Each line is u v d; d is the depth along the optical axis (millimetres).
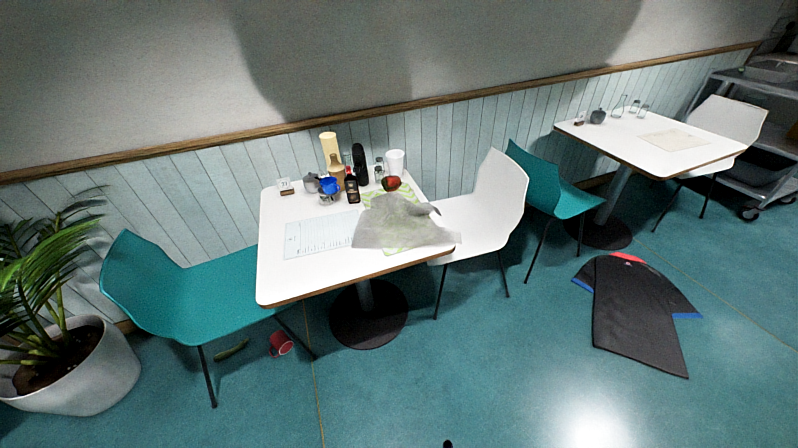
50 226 1216
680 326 1591
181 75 1106
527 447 1215
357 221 1205
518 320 1649
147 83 1083
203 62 1108
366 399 1371
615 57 1851
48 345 1302
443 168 1841
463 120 1689
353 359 1514
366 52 1298
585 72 1802
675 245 2039
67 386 1176
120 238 1095
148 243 1213
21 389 1170
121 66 1030
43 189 1144
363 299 1585
